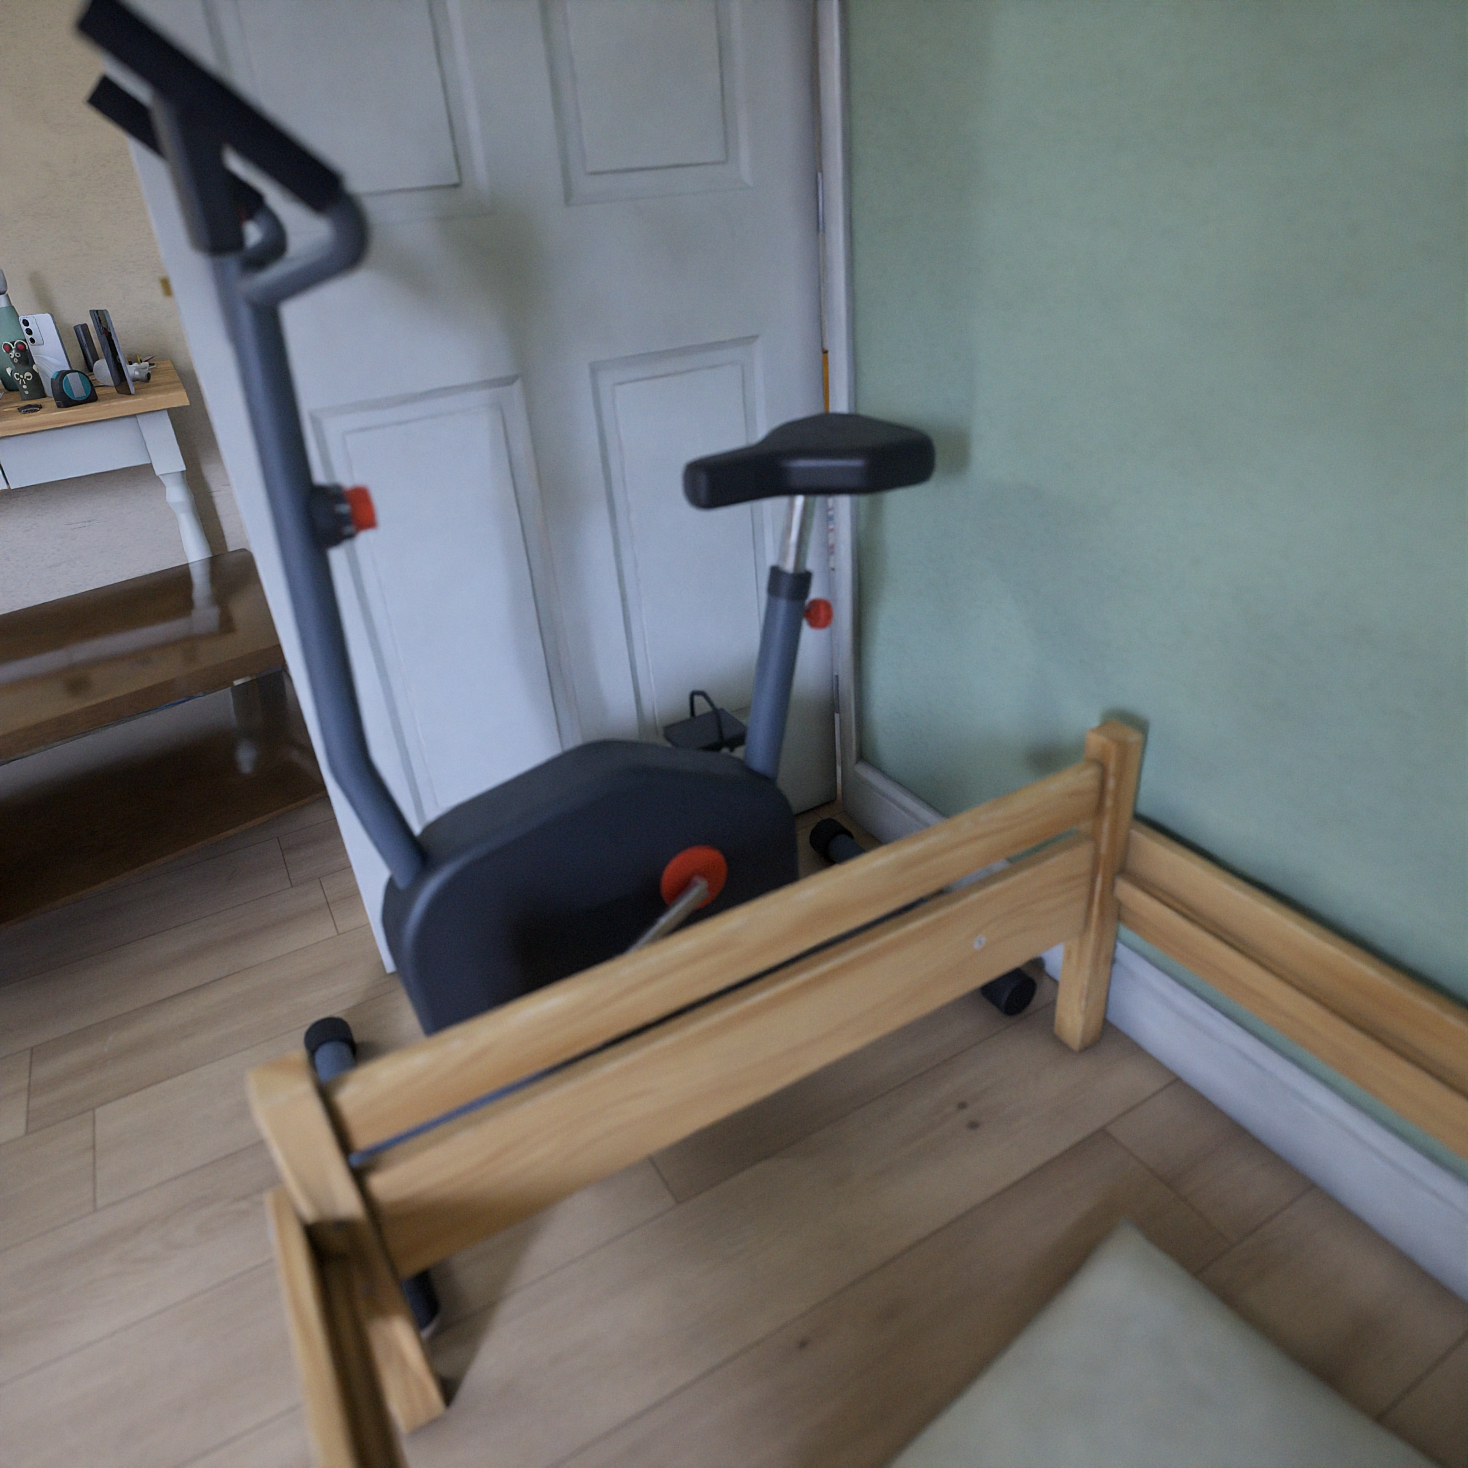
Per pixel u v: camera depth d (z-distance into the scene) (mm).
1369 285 821
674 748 1260
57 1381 1042
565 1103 917
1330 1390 875
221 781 1812
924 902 1537
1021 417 1208
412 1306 1041
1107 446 1109
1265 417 937
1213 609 1052
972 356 1248
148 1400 1019
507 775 1528
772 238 1399
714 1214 1164
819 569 1663
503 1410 989
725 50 1274
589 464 1398
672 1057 963
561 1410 986
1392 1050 937
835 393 1504
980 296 1206
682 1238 1140
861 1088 1307
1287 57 821
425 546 1332
